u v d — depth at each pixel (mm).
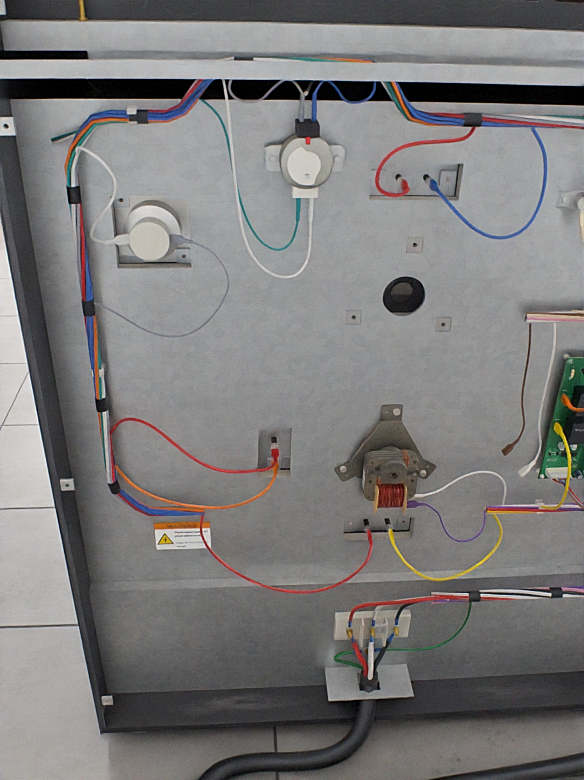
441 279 754
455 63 660
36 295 719
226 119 658
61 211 690
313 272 741
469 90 766
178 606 954
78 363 776
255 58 598
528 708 1033
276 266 734
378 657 1002
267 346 781
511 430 861
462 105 665
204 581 949
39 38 590
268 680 1045
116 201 701
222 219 706
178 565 937
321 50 610
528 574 971
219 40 601
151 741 1024
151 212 692
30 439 1655
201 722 1001
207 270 732
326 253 731
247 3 608
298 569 955
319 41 606
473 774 966
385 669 1039
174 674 1025
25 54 686
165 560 931
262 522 908
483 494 910
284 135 668
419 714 1021
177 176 681
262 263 732
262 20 615
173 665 1015
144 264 735
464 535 944
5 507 1451
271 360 790
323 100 686
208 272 733
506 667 1069
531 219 678
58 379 784
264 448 872
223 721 1003
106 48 598
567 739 1038
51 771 980
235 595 951
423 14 621
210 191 691
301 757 980
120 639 980
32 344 683
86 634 891
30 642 1167
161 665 1013
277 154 668
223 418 825
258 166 682
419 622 1003
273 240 720
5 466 1566
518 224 729
